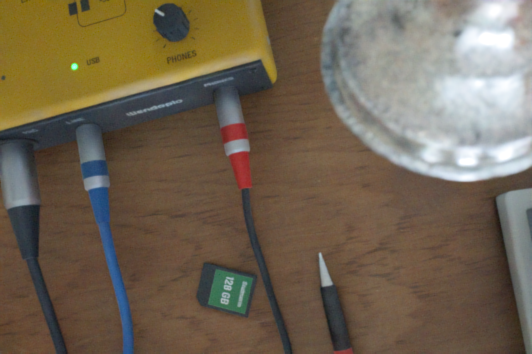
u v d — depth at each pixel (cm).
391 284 28.6
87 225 32.0
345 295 28.9
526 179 28.2
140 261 31.1
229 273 29.9
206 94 29.1
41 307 29.7
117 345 30.7
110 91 27.2
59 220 32.3
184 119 31.8
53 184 32.7
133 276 31.0
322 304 29.1
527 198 26.0
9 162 29.3
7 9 28.8
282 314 29.4
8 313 32.0
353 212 29.5
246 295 29.6
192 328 30.1
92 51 27.7
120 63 27.3
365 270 28.9
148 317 30.6
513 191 26.2
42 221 32.5
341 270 29.1
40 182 32.8
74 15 28.1
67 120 28.4
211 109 31.6
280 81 31.2
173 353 30.1
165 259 30.9
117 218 31.7
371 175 29.6
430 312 28.1
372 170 29.6
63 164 32.8
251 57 26.4
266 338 29.3
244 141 27.8
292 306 29.3
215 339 29.8
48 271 32.0
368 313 28.6
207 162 31.2
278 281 29.6
